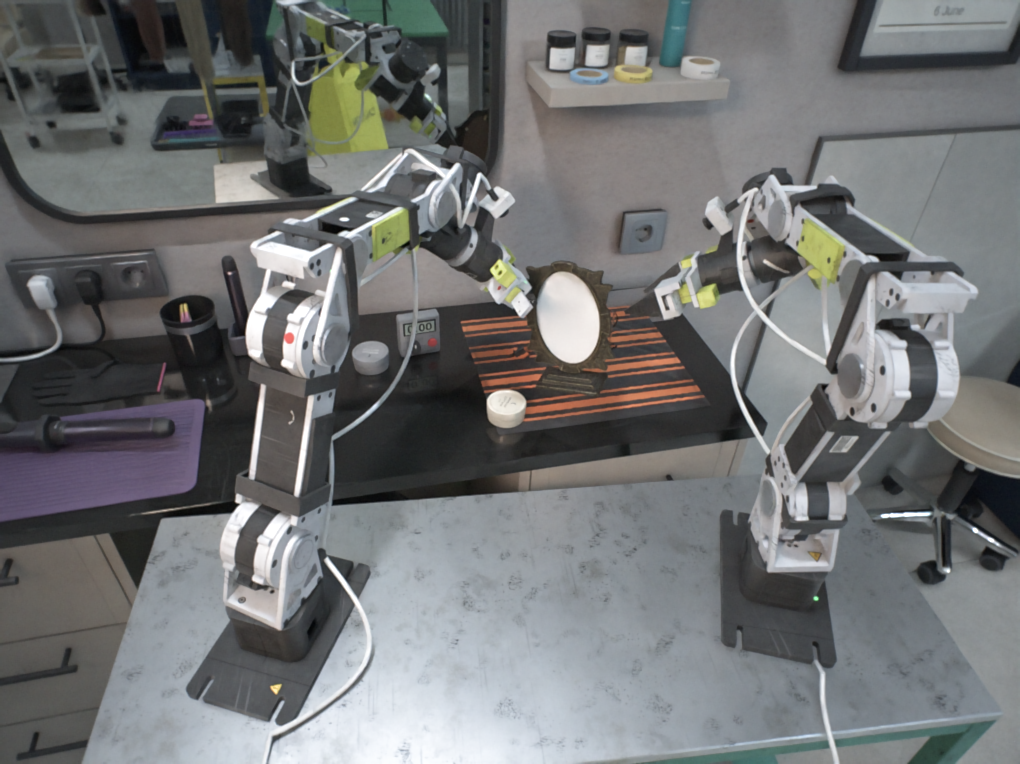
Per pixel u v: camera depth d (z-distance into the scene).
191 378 1.193
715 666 0.807
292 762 0.714
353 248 0.662
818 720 0.761
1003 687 1.647
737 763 1.285
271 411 0.713
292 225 0.674
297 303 0.662
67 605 1.067
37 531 0.939
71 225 1.150
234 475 1.021
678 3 1.083
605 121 1.245
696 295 0.869
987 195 1.533
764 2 1.178
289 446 0.712
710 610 0.865
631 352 1.282
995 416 1.682
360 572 0.884
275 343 0.657
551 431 1.112
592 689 0.782
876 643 0.836
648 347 1.296
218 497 0.987
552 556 0.923
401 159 0.848
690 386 1.209
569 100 1.055
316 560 0.773
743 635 0.829
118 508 0.967
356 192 0.777
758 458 1.928
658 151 1.303
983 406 1.710
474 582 0.888
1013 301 1.765
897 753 1.522
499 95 1.175
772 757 1.295
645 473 1.182
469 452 1.070
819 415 0.700
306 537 0.733
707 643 0.830
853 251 0.645
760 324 1.632
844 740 0.769
